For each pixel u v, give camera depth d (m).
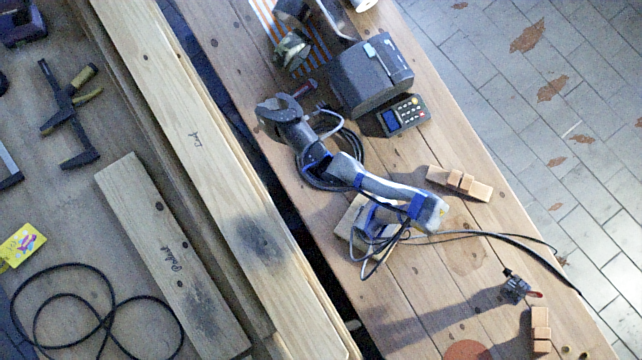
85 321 2.719
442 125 2.838
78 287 2.738
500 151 3.611
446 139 2.830
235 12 2.919
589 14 3.708
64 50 2.875
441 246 2.770
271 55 2.890
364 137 2.836
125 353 2.693
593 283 3.511
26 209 2.784
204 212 2.717
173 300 2.699
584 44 3.685
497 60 3.680
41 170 2.806
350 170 2.390
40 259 2.756
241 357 2.692
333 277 3.533
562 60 3.675
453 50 3.691
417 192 2.303
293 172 2.820
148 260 2.722
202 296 2.699
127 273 2.743
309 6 2.917
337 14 2.795
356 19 2.906
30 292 2.738
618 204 3.564
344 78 2.742
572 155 3.603
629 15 3.704
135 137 2.819
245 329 2.706
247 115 2.856
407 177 2.810
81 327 2.716
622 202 3.566
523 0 3.724
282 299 2.639
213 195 2.698
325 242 2.779
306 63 2.881
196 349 2.698
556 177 3.589
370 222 2.623
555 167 3.596
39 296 2.735
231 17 2.915
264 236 2.673
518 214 2.783
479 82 3.664
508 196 2.794
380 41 2.768
